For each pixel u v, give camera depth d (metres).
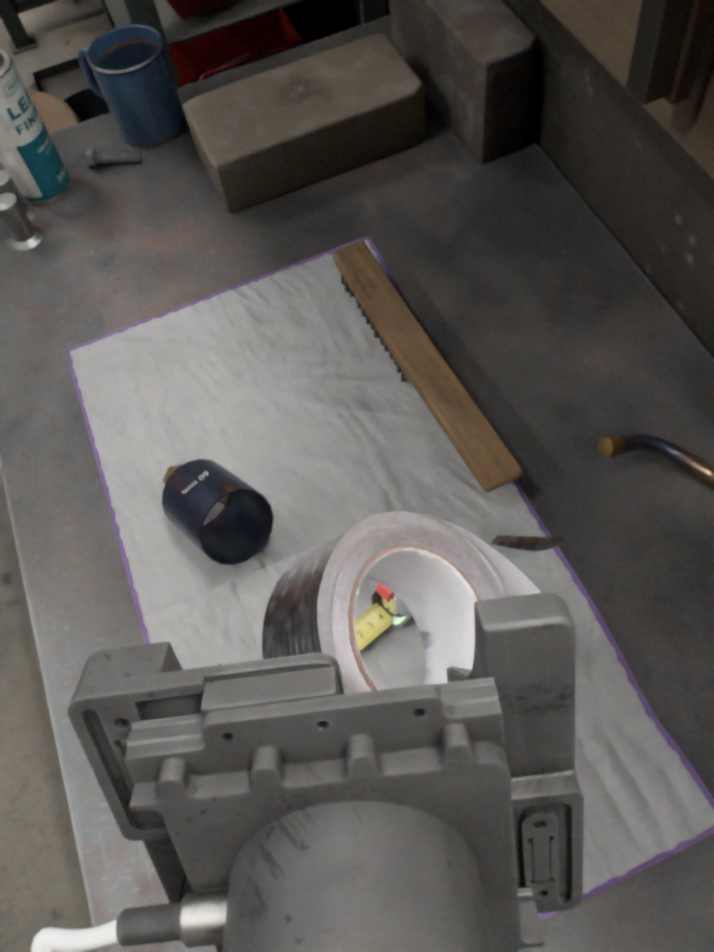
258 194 0.834
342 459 0.680
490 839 0.180
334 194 0.840
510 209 0.803
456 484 0.657
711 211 0.630
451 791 0.171
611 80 0.688
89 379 0.753
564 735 0.198
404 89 0.812
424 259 0.782
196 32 1.044
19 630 1.594
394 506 0.653
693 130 0.575
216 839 0.177
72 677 0.613
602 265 0.755
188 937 0.179
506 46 0.748
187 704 0.182
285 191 0.844
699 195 0.636
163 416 0.722
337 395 0.713
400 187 0.835
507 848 0.181
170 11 1.074
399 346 0.681
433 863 0.164
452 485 0.657
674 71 0.524
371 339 0.740
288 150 0.805
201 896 0.184
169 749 0.171
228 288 0.789
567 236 0.777
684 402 0.673
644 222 0.720
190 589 0.637
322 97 0.819
